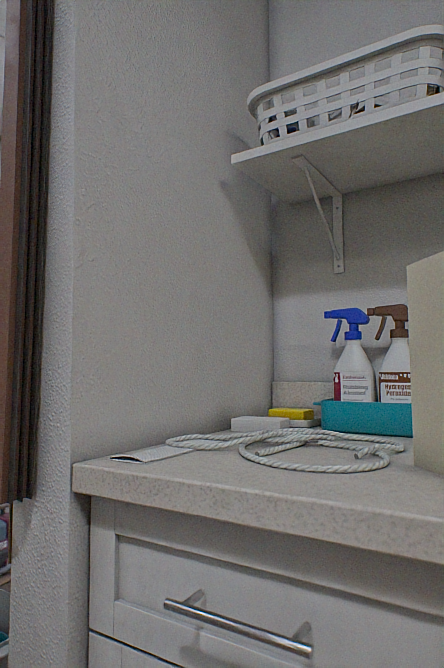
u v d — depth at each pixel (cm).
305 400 108.3
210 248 93.3
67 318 64.0
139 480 55.6
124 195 73.1
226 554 52.2
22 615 65.6
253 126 111.4
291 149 85.8
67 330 63.8
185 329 85.1
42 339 66.6
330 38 111.9
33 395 65.2
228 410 96.5
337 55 110.7
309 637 47.5
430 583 41.1
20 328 63.0
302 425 95.4
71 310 63.6
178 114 86.1
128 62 75.3
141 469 57.7
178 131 85.9
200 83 92.8
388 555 43.1
